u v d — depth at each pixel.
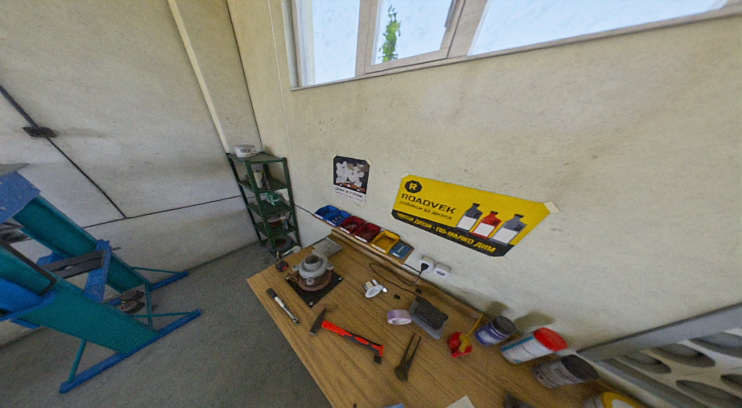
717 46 0.284
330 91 0.839
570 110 0.405
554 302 0.590
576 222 0.476
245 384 0.992
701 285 0.388
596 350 0.560
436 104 0.575
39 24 0.765
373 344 0.662
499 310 0.737
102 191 1.096
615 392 0.557
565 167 0.447
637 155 0.373
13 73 0.769
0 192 0.709
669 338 0.445
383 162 0.809
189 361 1.070
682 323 0.422
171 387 0.960
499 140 0.509
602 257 0.471
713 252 0.362
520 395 0.567
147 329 1.086
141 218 1.301
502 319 0.638
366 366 0.610
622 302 0.482
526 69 0.422
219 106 1.262
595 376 0.495
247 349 1.148
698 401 0.484
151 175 1.238
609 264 0.468
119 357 1.037
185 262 1.681
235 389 0.970
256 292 0.853
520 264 0.610
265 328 1.275
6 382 0.935
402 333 0.721
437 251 0.819
